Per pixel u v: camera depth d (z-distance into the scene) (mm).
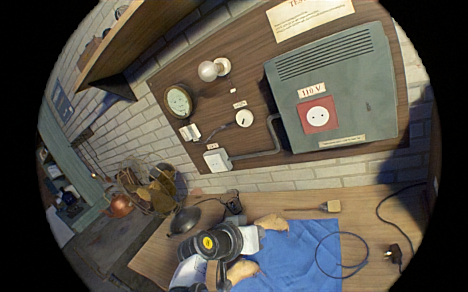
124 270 909
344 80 360
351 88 363
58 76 1049
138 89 791
